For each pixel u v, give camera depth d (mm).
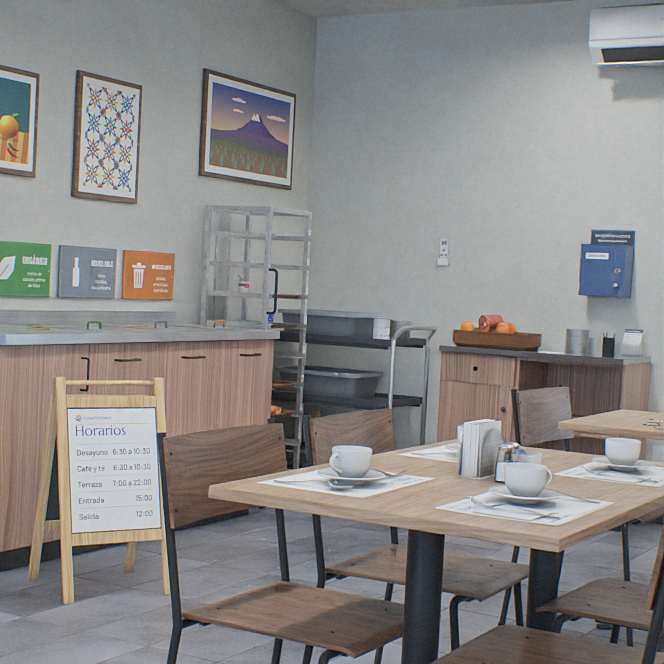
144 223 6484
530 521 2405
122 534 4685
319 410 7487
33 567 4847
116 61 6222
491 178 7221
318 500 2522
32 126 5725
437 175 7387
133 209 6403
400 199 7507
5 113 5579
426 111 7419
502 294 7193
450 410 6860
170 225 6668
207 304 6783
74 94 5982
